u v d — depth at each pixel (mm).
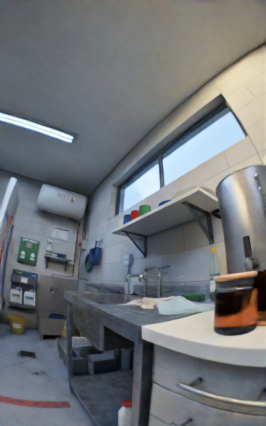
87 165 2394
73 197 2592
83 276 2450
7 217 1803
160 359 268
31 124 1508
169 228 1163
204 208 854
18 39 580
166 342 244
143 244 1369
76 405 513
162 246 1173
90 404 448
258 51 621
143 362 296
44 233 2549
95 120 1645
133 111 1541
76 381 672
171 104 1431
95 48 878
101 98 1384
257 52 633
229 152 865
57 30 637
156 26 689
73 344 1281
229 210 453
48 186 2421
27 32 551
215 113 1146
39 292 2157
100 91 1307
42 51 796
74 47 838
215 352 165
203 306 520
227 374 148
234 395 112
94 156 2212
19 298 1767
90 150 2099
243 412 73
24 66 882
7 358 802
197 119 1272
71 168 2453
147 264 1257
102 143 1985
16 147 1907
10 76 926
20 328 1522
